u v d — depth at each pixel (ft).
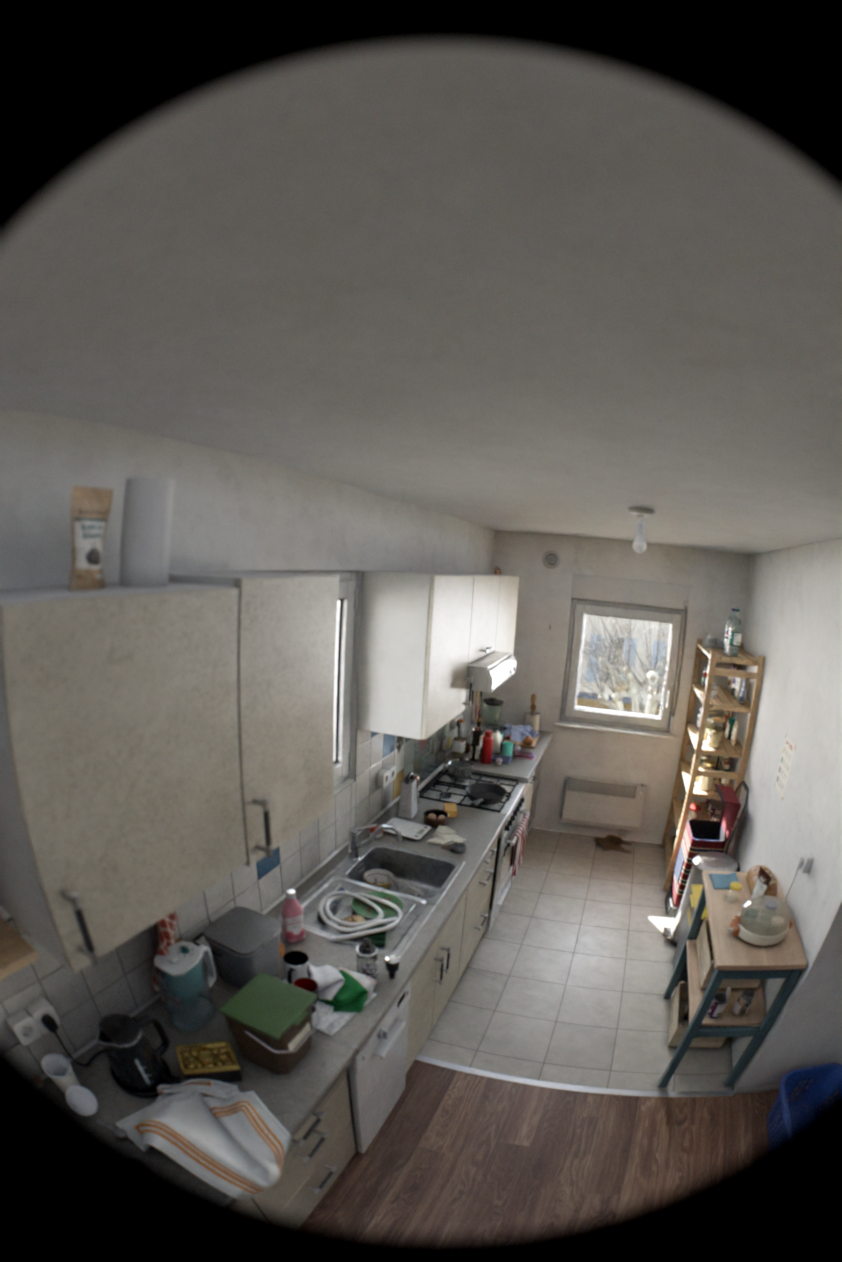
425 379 2.775
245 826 4.054
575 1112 5.467
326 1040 4.085
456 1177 4.278
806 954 5.111
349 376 2.748
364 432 4.136
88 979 3.299
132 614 2.835
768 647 10.566
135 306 1.601
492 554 15.066
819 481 3.612
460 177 0.994
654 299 1.539
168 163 0.782
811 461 3.116
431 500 8.774
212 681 3.598
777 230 0.903
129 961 3.839
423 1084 6.147
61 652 2.349
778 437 2.801
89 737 2.561
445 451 4.762
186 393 2.893
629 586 14.100
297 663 4.633
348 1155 4.203
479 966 9.282
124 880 2.773
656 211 1.010
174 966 3.788
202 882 3.521
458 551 12.180
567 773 15.160
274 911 6.171
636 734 14.161
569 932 10.427
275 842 4.467
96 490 2.901
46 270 1.111
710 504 5.957
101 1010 3.351
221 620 3.634
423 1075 6.347
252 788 4.123
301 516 6.319
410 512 9.410
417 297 1.764
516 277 1.550
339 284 1.649
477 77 0.594
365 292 1.723
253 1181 2.187
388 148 0.868
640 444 3.719
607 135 0.737
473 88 0.633
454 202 1.118
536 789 15.422
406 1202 3.769
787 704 8.723
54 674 2.309
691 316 1.598
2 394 2.208
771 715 9.714
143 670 2.960
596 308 1.705
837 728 6.132
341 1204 3.604
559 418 3.339
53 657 2.297
